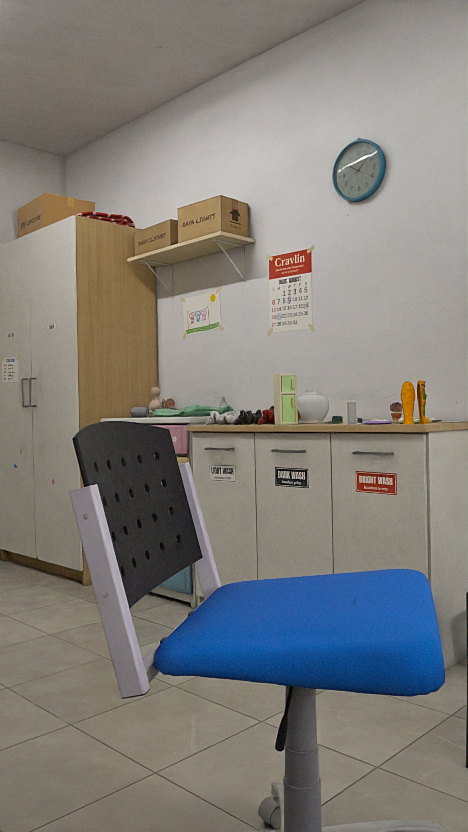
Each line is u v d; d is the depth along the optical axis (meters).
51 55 3.394
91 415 3.712
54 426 3.810
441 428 2.325
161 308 4.030
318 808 1.173
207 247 3.563
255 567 2.827
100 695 2.203
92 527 1.019
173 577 3.264
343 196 3.053
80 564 3.649
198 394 3.812
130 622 1.021
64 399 3.731
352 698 2.138
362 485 2.448
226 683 2.286
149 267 3.846
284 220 3.350
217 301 3.691
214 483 2.993
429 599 1.158
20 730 1.954
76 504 1.025
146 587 1.216
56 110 4.027
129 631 1.010
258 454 2.806
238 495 2.890
